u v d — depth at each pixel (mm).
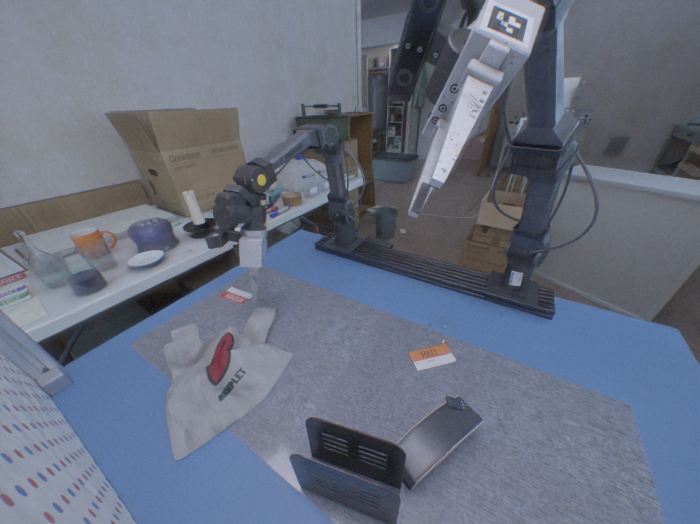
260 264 593
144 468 436
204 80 1562
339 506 387
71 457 370
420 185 229
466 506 383
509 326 673
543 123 420
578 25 3612
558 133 420
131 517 381
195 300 798
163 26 1344
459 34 227
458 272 830
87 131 1222
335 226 955
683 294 1777
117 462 445
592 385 534
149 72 1346
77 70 1149
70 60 1126
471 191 3747
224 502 396
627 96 3671
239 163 1408
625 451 436
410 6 230
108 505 344
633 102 3667
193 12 1431
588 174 480
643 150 3828
